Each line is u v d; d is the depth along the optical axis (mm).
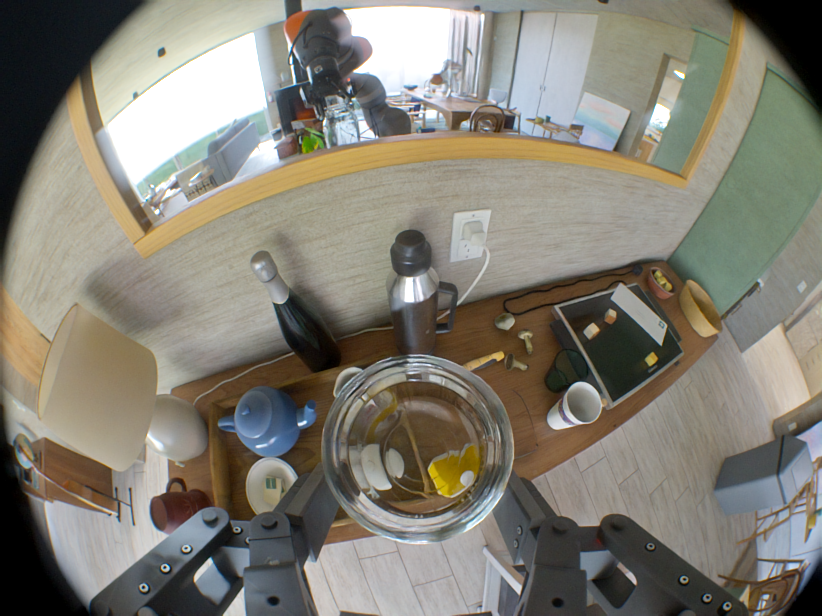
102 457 132
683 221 662
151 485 831
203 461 407
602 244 642
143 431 215
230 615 538
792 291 801
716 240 613
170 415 326
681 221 658
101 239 143
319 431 479
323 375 508
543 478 1135
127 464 178
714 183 494
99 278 175
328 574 832
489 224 471
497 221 470
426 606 782
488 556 836
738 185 410
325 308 512
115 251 176
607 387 517
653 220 608
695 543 769
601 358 556
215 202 223
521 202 443
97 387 137
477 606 782
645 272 810
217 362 502
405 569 889
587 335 581
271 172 233
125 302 246
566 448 483
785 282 877
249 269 358
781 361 1556
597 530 54
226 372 533
